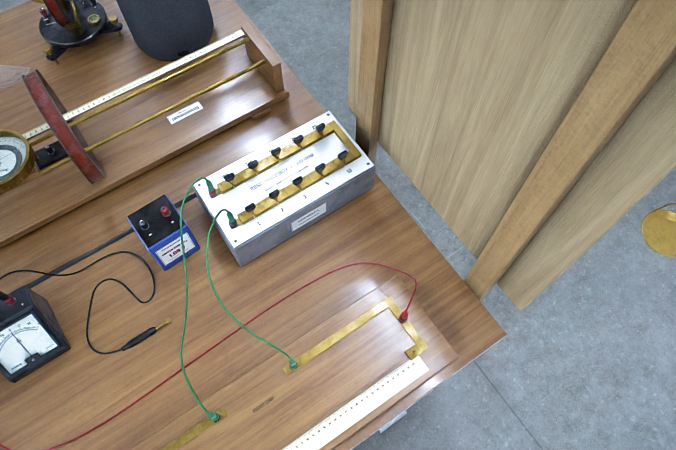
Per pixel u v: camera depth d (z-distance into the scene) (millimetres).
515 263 821
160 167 1062
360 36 866
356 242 997
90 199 1013
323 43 2253
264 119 1112
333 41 2258
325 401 848
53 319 907
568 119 536
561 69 538
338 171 958
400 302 918
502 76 621
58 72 1161
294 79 1157
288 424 834
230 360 904
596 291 1801
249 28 1074
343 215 1020
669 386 1672
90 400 875
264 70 1095
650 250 1865
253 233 906
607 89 476
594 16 474
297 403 847
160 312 938
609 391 1664
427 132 842
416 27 718
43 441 849
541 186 630
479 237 877
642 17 412
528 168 669
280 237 965
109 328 926
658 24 404
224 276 967
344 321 903
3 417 863
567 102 555
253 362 903
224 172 956
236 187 943
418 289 959
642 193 533
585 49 501
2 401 874
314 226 1010
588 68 509
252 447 819
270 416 838
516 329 1744
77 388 883
